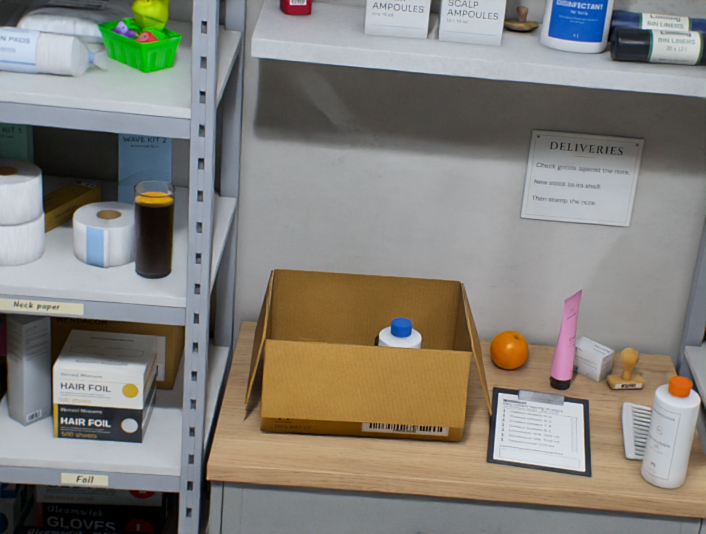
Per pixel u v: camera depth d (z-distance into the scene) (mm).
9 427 2239
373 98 2382
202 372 2102
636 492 2164
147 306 2056
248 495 2163
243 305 2550
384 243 2499
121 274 2104
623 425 2323
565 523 2190
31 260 2110
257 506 2172
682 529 2195
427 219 2479
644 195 2462
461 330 2337
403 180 2447
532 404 2363
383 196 2460
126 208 2168
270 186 2450
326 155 2426
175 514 2625
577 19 2158
